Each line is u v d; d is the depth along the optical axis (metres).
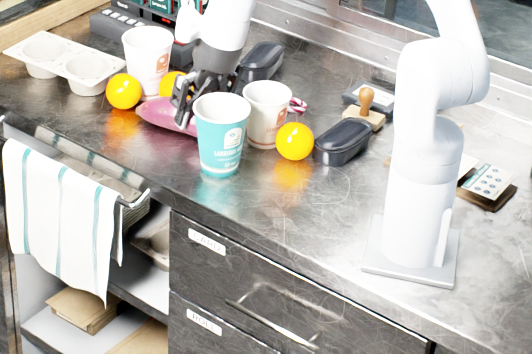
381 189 1.619
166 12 2.013
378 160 1.689
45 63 1.846
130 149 1.696
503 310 1.385
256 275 1.553
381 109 1.800
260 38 2.027
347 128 1.704
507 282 1.435
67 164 2.028
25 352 2.173
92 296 2.159
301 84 1.898
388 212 1.432
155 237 1.918
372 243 1.485
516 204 1.594
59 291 2.199
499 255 1.485
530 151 1.725
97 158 1.689
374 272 1.439
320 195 1.600
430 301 1.396
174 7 2.036
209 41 1.609
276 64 1.919
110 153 1.684
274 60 1.910
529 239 1.520
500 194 1.602
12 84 1.868
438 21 1.370
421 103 1.308
